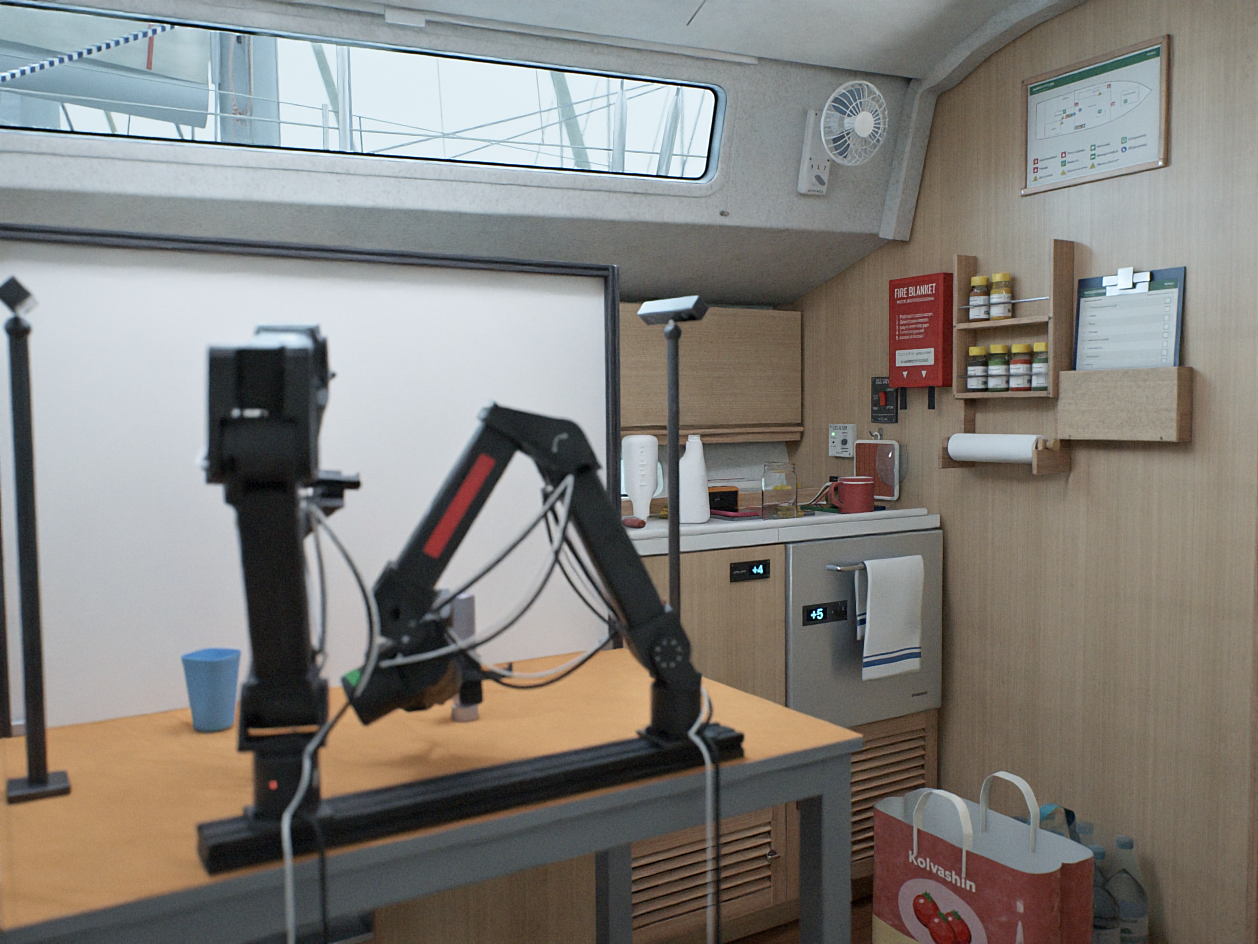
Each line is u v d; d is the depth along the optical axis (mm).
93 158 1808
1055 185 2236
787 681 2304
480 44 2031
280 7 1865
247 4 1841
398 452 1653
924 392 2582
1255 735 1927
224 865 966
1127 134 2101
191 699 1388
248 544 931
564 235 2310
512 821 1101
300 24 1881
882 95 2482
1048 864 2064
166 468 1481
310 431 904
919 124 2500
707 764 1174
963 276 2410
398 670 1158
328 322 1588
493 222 2192
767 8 2125
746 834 2269
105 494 1443
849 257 2724
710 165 2358
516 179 2143
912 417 2619
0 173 1755
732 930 2336
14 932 871
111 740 1364
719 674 2210
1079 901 1933
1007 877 1910
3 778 1226
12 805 1140
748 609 2242
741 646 2237
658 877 2164
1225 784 1990
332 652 1614
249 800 1148
